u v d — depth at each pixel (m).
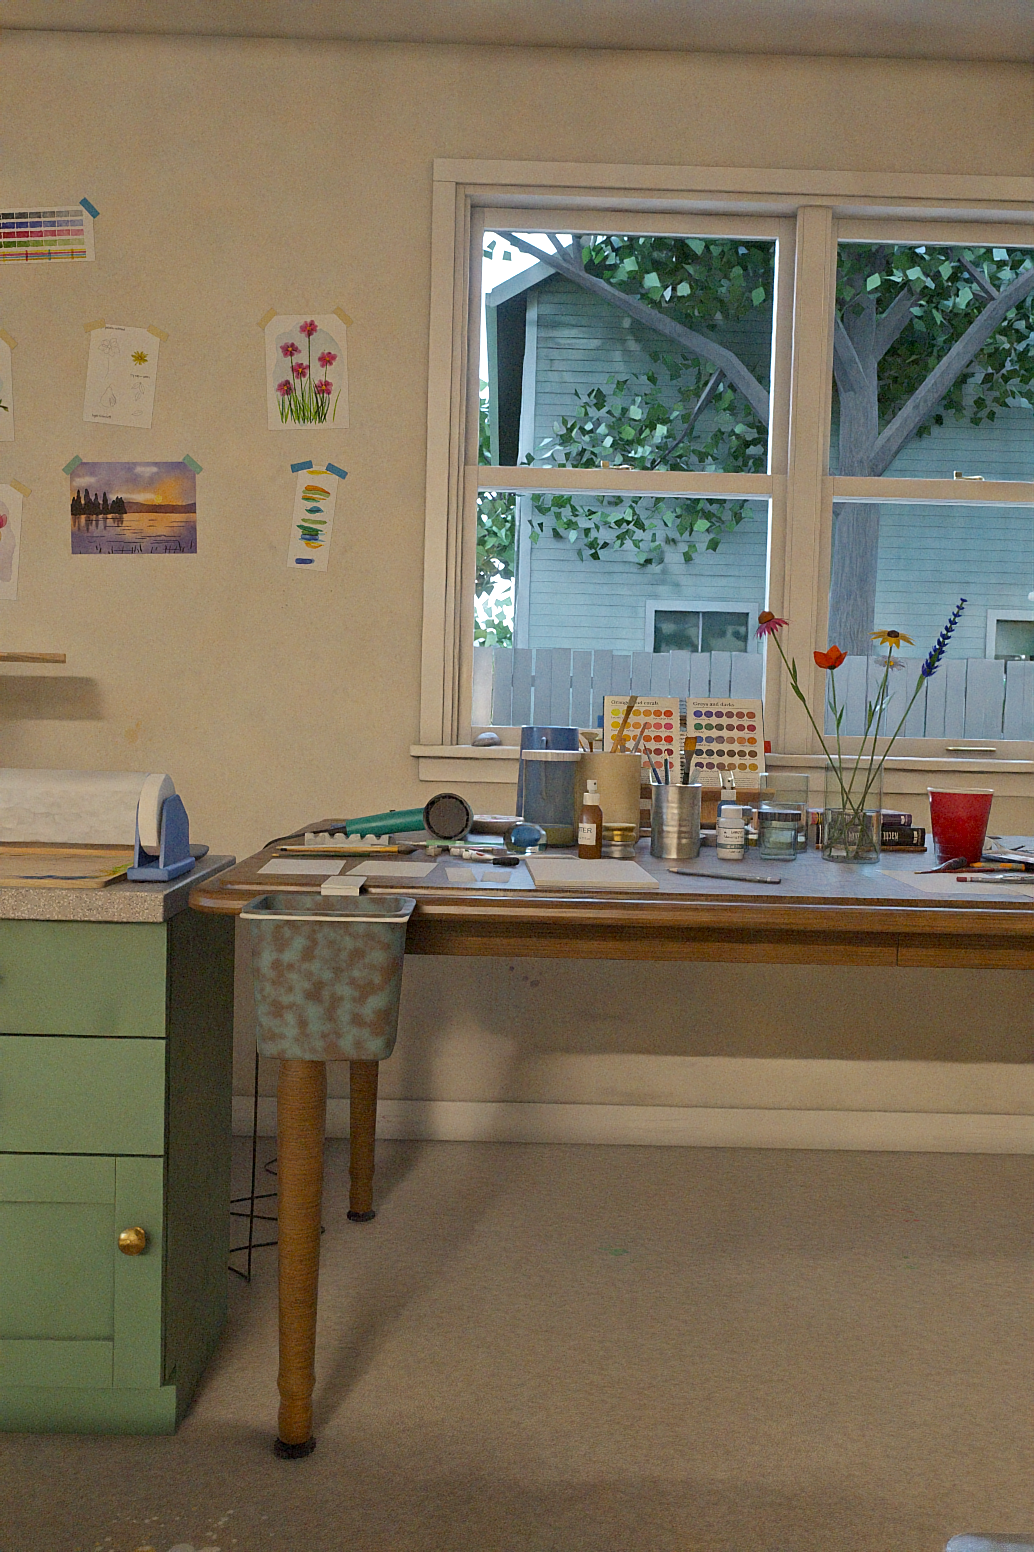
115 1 2.617
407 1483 1.574
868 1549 1.471
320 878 1.551
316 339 2.773
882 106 2.762
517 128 2.757
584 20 2.640
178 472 2.784
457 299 2.773
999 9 2.559
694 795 1.895
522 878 1.605
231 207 2.759
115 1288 1.581
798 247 2.788
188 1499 1.530
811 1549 1.469
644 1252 2.279
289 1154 1.588
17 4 2.638
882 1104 2.865
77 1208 1.584
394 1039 1.389
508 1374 1.842
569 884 1.530
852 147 2.765
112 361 2.771
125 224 2.759
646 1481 1.591
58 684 2.804
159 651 2.802
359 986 1.339
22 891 1.532
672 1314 2.043
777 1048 2.857
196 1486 1.556
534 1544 1.464
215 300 2.768
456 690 2.826
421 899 1.476
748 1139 2.856
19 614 2.796
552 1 2.574
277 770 2.817
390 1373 1.836
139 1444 1.642
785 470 2.868
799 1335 1.984
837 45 2.710
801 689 2.831
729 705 2.387
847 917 1.477
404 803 2.823
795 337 2.797
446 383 2.769
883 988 2.853
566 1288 2.126
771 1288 2.147
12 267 2.761
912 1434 1.714
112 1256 1.587
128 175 2.754
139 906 1.534
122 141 2.750
